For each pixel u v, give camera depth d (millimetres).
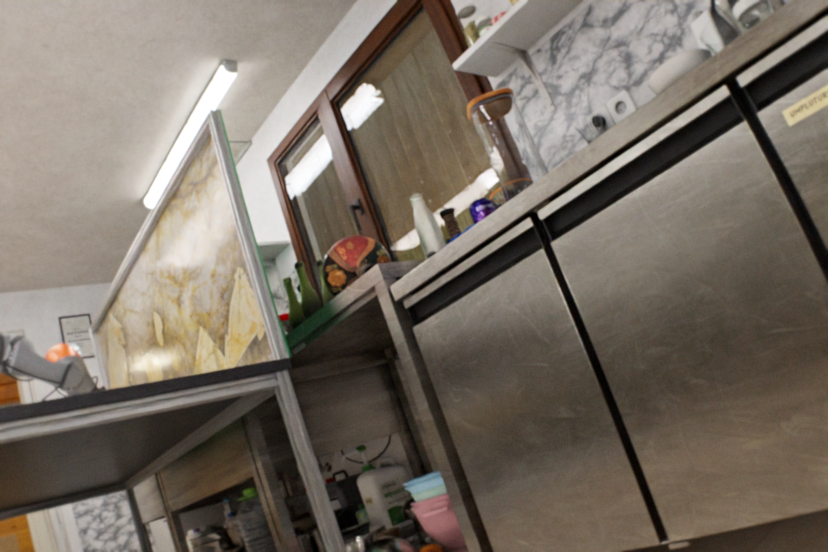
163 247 2346
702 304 991
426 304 1502
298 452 1635
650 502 1102
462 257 1367
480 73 2115
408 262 1620
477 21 2010
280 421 2286
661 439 1061
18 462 1673
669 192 1016
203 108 2938
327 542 1585
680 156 1009
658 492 1070
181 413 1784
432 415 1465
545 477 1255
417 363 1503
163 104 2884
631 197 1069
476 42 1965
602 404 1146
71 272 4121
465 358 1392
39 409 1278
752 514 945
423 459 2556
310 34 2808
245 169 3539
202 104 2926
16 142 2690
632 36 1785
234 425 2246
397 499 2467
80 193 3297
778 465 911
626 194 1079
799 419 884
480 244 1321
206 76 2816
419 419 2587
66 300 4258
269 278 3431
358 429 2468
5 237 3387
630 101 1795
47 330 4094
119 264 4292
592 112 1915
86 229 3677
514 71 2117
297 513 3298
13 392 5437
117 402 1400
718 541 1410
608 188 1126
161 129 3061
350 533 2119
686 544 1036
